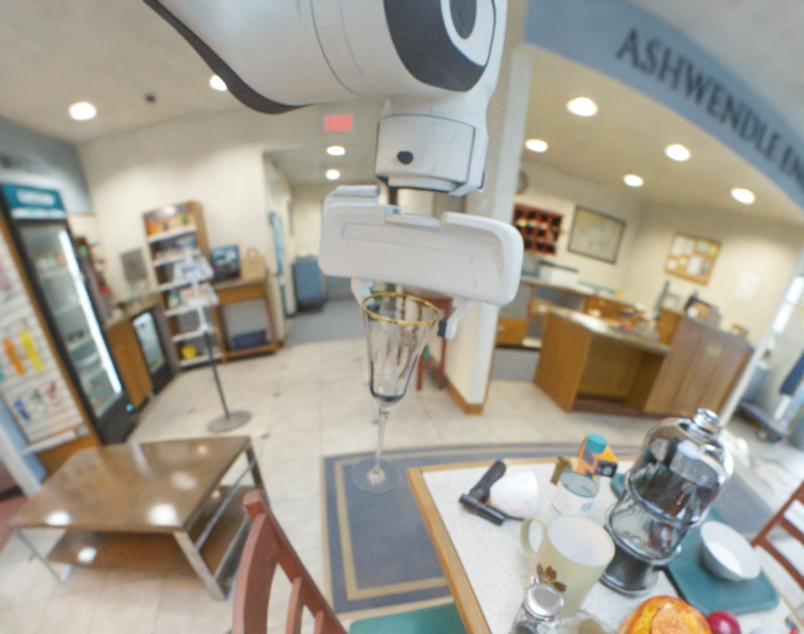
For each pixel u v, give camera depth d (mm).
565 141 1568
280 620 1331
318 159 2620
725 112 709
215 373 2003
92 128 974
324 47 68
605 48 568
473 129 140
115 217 1758
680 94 692
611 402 3010
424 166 161
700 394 2723
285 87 93
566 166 2164
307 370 3040
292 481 1878
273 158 2341
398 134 142
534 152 1962
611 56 596
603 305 3414
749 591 570
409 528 1686
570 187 2539
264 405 2519
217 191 1984
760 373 3039
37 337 1153
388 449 2115
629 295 3571
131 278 2279
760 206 1372
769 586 566
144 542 1330
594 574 426
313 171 3151
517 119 939
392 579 1490
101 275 1756
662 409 2821
